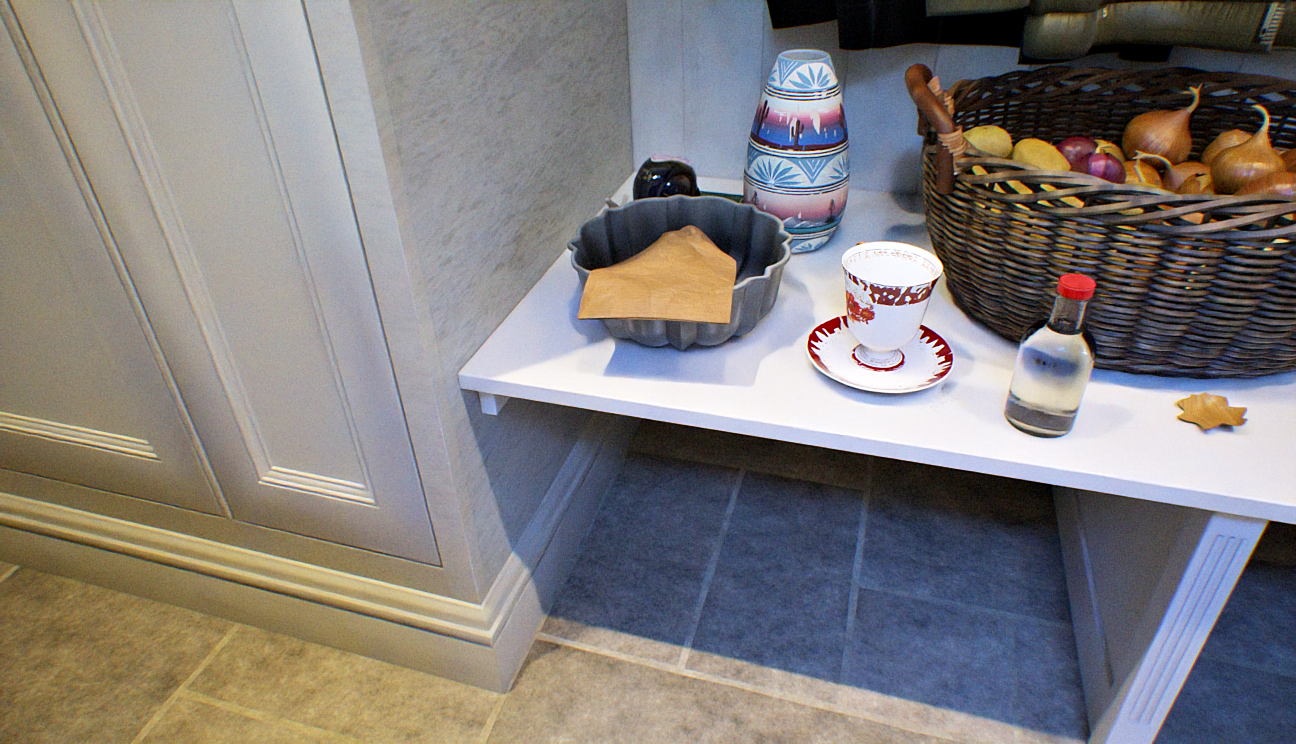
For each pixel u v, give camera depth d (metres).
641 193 1.147
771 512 1.395
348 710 1.105
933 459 0.785
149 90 0.779
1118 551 1.051
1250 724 1.051
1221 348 0.797
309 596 1.131
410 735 1.071
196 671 1.165
